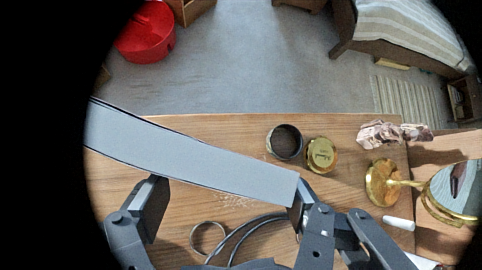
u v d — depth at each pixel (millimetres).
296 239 318
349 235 84
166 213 246
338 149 373
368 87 1496
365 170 395
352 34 1110
